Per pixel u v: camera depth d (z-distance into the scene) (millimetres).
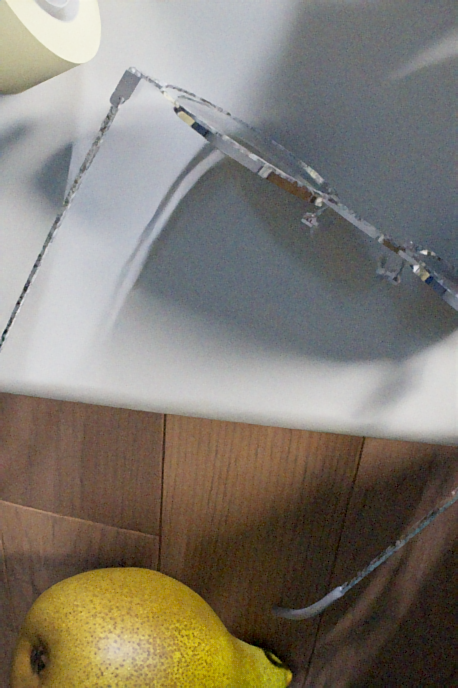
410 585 239
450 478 216
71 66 152
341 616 252
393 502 224
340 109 174
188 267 202
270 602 256
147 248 202
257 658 249
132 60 178
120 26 175
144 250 202
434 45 161
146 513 248
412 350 199
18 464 251
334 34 165
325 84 171
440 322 193
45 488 253
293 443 222
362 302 196
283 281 198
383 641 254
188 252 200
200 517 243
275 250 194
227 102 179
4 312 222
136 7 172
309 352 206
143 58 178
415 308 193
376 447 216
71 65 151
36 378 231
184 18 171
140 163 191
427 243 184
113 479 244
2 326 225
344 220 186
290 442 222
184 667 208
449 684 259
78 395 230
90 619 209
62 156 195
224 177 188
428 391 204
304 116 176
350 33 164
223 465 231
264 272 198
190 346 213
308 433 219
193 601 234
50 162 196
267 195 188
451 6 156
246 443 225
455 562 230
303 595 251
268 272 198
